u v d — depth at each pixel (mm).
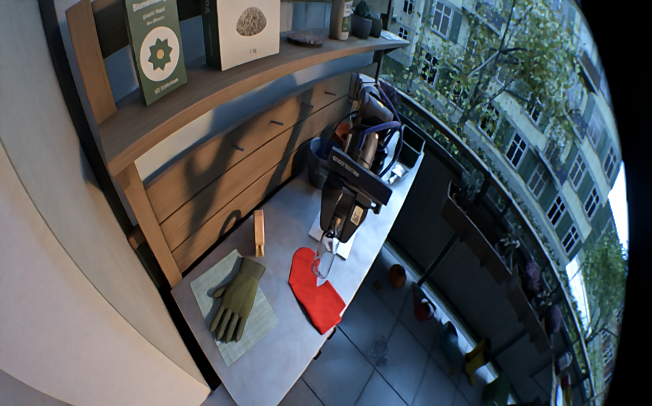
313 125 847
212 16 286
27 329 99
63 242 117
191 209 591
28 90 93
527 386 640
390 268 1599
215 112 565
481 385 1045
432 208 1223
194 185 558
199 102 285
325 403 1202
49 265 106
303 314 624
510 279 722
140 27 217
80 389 174
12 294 80
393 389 1203
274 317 618
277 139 725
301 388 1258
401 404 1138
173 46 274
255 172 727
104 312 170
